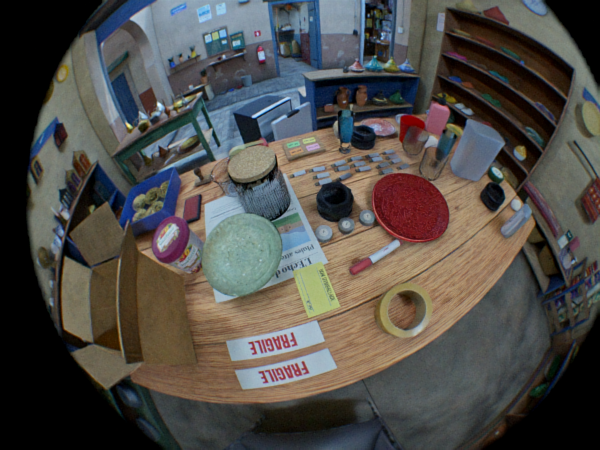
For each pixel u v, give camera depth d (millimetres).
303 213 461
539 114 703
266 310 320
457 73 1458
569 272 398
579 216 416
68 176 389
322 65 4196
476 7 622
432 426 346
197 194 521
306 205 477
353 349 269
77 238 132
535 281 825
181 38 2169
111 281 235
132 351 80
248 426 441
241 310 316
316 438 288
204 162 1966
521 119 943
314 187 513
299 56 6248
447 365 675
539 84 545
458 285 321
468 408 346
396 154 583
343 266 376
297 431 460
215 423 386
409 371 712
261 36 3051
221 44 2801
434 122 644
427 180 480
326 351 267
